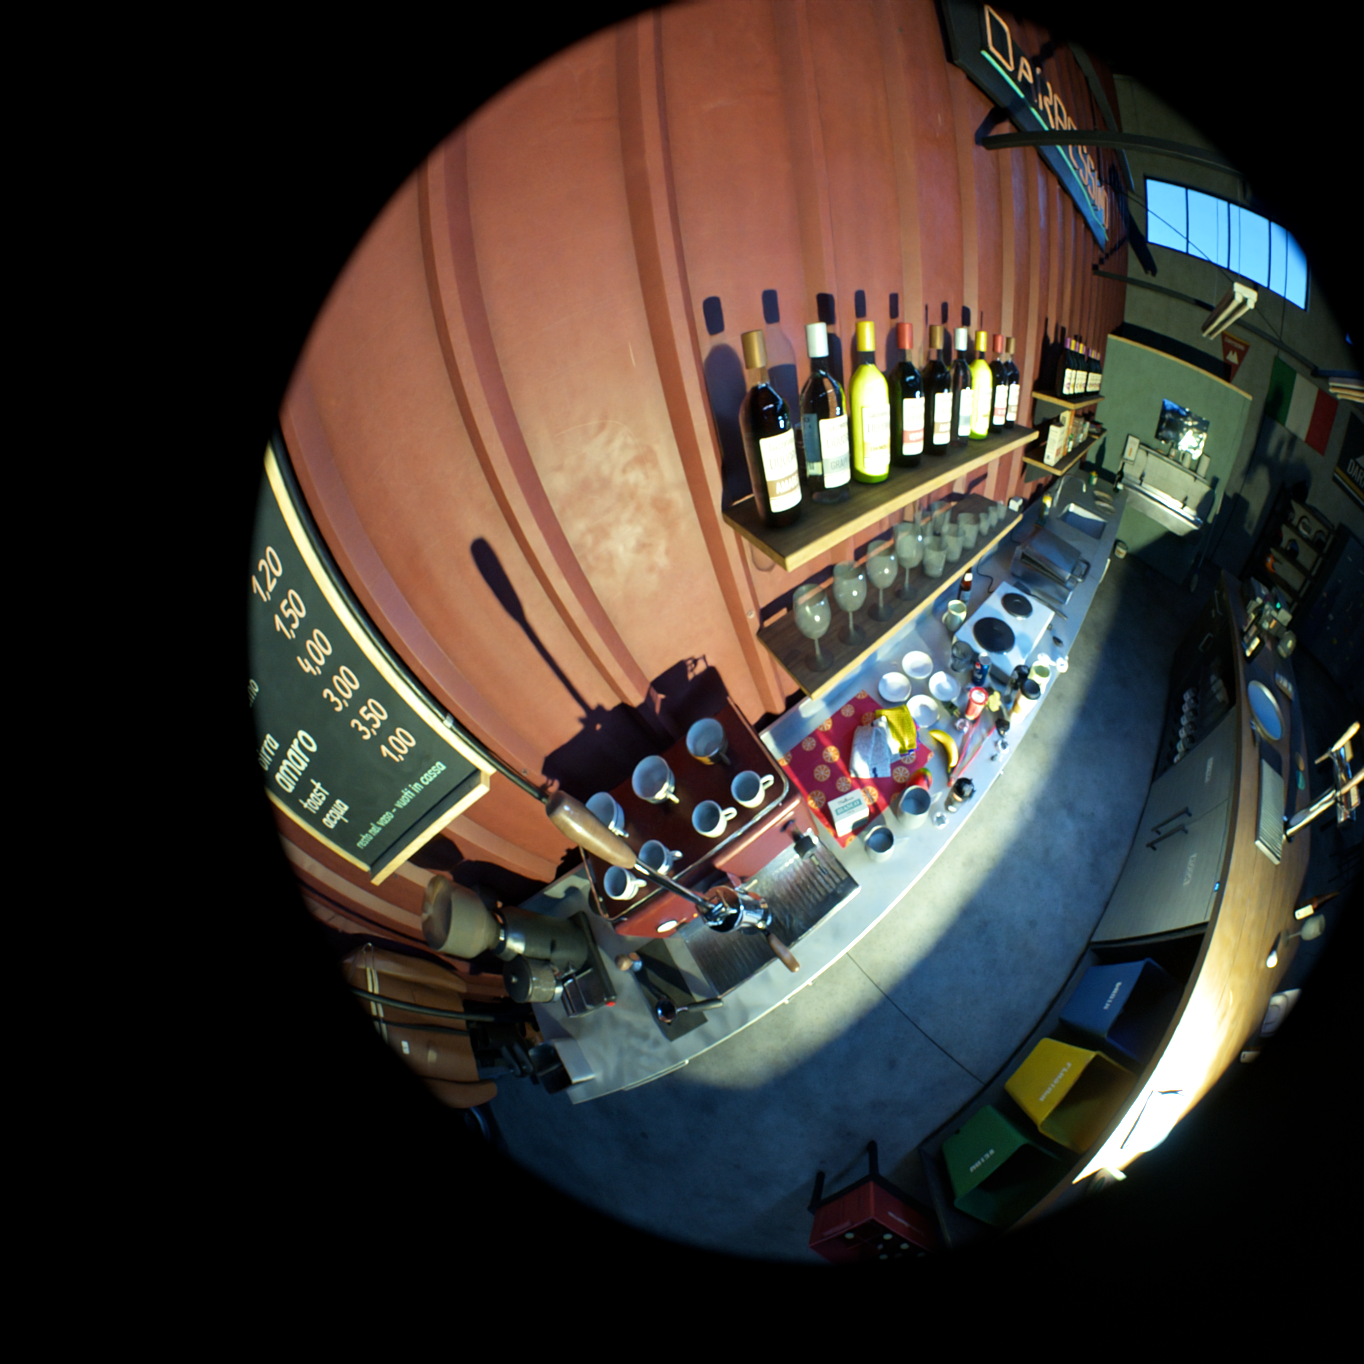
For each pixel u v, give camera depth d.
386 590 0.220
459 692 0.373
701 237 0.342
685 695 0.825
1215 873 0.457
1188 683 1.529
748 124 0.222
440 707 0.330
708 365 0.492
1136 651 2.184
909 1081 0.713
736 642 0.867
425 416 0.197
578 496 0.451
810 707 1.152
